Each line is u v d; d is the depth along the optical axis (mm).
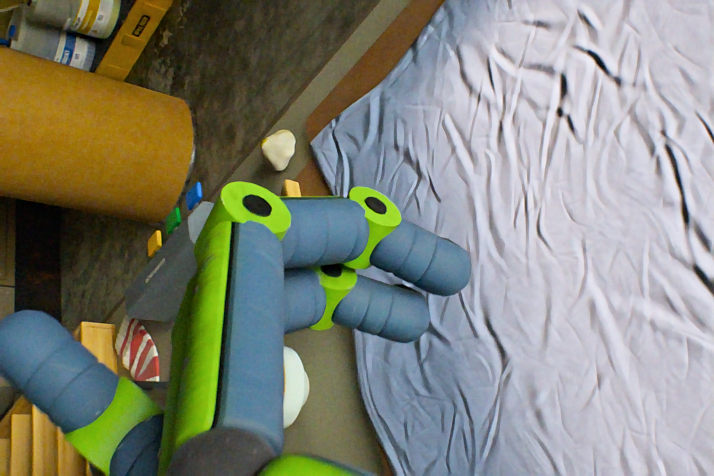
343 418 753
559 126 593
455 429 624
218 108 3055
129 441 155
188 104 3258
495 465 585
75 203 3033
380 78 787
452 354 640
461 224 658
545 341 569
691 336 482
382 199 190
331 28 2500
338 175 813
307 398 805
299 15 2677
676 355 488
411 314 191
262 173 960
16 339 161
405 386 678
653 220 517
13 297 3990
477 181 652
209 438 111
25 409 1437
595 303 541
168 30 3618
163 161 3069
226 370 122
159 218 3240
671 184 511
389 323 190
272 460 110
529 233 598
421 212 701
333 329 790
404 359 685
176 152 3099
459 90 689
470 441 609
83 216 4126
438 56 720
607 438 516
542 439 556
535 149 608
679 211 503
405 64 756
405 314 190
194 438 113
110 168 2958
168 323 1089
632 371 510
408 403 672
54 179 2883
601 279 540
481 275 630
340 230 173
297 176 880
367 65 809
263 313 135
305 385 802
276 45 2770
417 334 193
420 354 670
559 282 568
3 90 2702
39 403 161
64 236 4325
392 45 781
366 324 190
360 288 189
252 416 116
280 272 151
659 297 504
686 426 475
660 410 490
